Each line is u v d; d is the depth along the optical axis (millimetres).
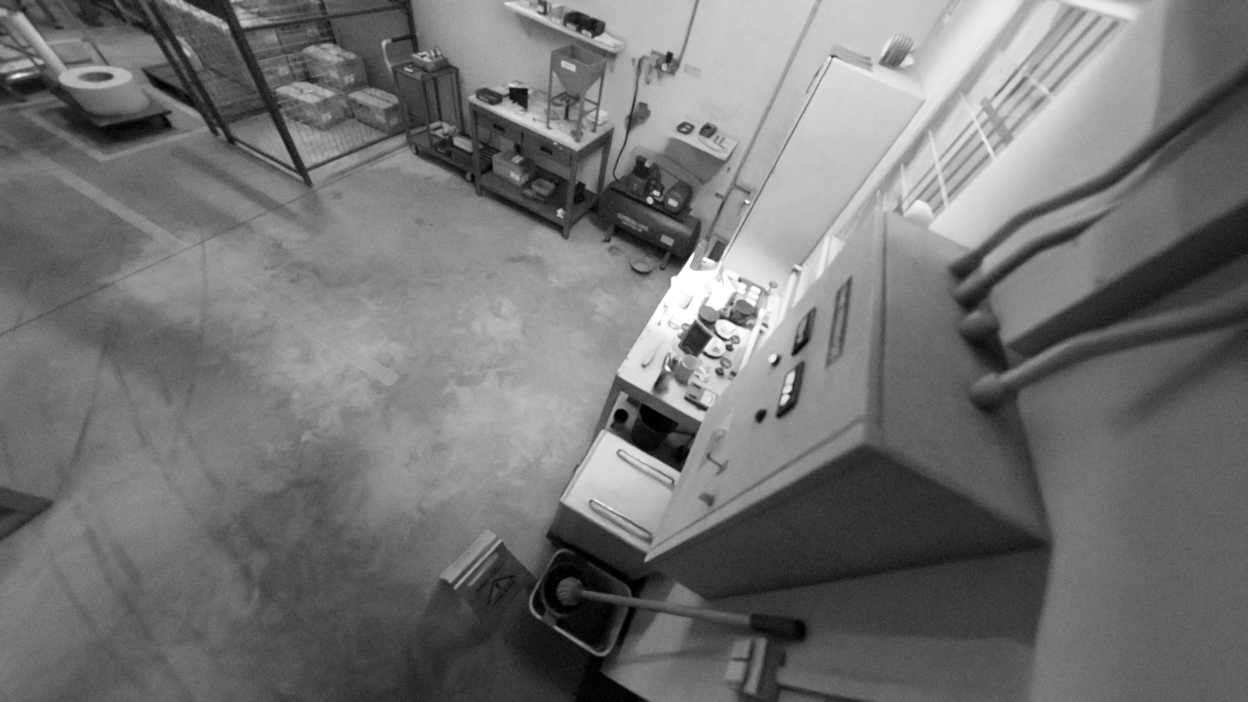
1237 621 221
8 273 2085
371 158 3381
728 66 2411
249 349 2133
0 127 2698
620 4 2439
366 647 1520
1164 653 241
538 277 2941
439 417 2144
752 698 599
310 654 1471
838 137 1563
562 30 2521
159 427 1811
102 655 1345
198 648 1411
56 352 1902
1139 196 368
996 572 364
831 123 1542
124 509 1601
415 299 2580
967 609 372
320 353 2212
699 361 1666
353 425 2017
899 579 466
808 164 1681
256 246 2558
